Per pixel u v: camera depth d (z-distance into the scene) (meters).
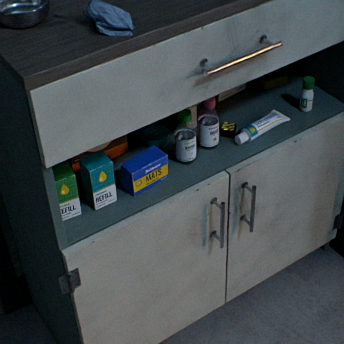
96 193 1.209
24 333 1.601
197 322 1.611
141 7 1.046
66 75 0.940
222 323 1.606
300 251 1.656
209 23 1.051
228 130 1.377
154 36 0.995
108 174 1.200
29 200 1.203
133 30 0.991
